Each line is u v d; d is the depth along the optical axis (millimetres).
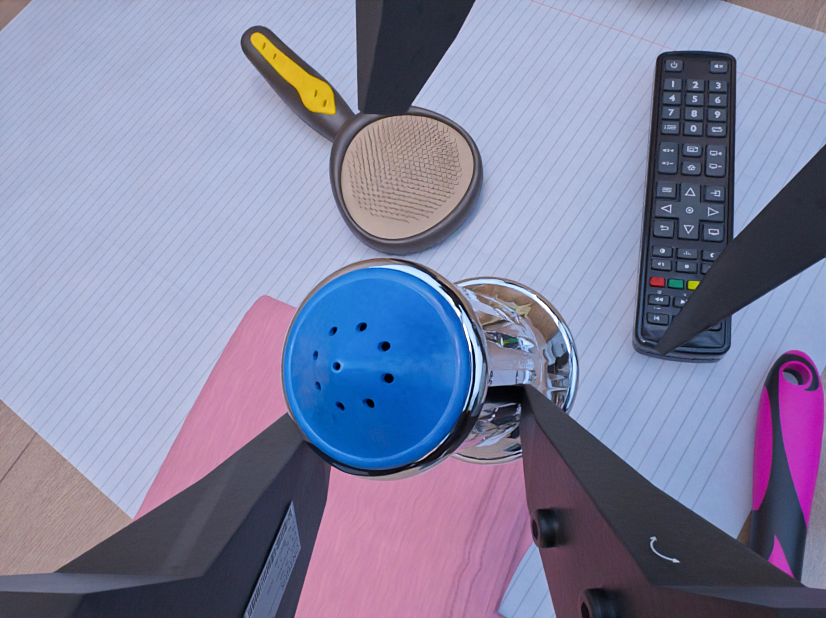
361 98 108
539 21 450
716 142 367
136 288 422
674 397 335
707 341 325
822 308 340
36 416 398
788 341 336
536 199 395
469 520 318
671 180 363
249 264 414
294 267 407
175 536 77
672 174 365
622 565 77
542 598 310
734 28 419
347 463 93
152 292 418
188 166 455
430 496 326
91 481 375
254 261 414
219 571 75
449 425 89
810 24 410
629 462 327
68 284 433
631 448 329
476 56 448
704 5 430
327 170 432
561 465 97
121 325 413
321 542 327
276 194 432
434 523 320
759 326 342
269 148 448
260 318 381
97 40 525
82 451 383
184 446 359
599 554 84
